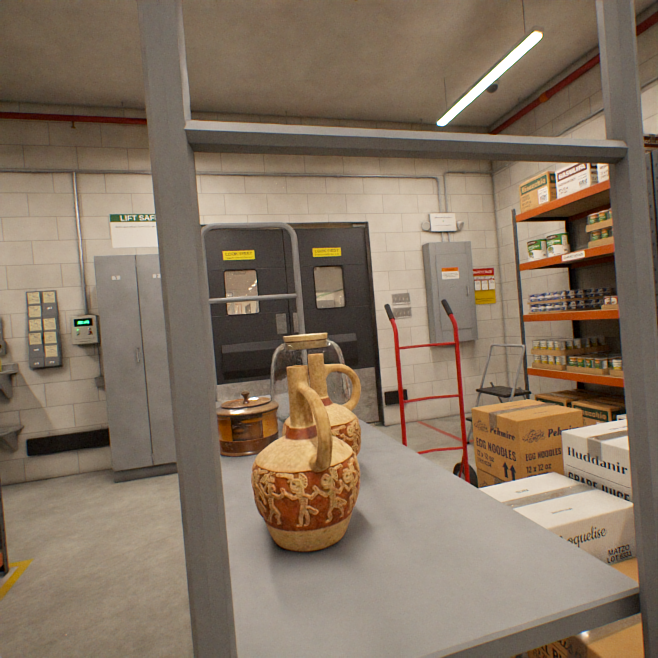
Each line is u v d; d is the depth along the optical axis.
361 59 3.363
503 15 2.993
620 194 0.366
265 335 4.184
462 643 0.347
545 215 3.665
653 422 0.362
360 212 4.376
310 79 3.579
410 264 4.523
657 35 2.992
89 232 3.700
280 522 0.491
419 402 4.536
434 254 4.438
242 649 0.360
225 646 0.267
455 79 3.762
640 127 0.361
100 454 3.707
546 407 1.791
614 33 0.361
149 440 3.374
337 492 0.489
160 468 3.436
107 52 3.038
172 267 0.260
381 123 4.449
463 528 0.532
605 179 2.822
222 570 0.267
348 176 4.327
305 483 0.479
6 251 3.532
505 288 4.746
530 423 1.634
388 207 4.461
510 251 4.619
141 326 3.380
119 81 3.389
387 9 2.842
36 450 3.546
